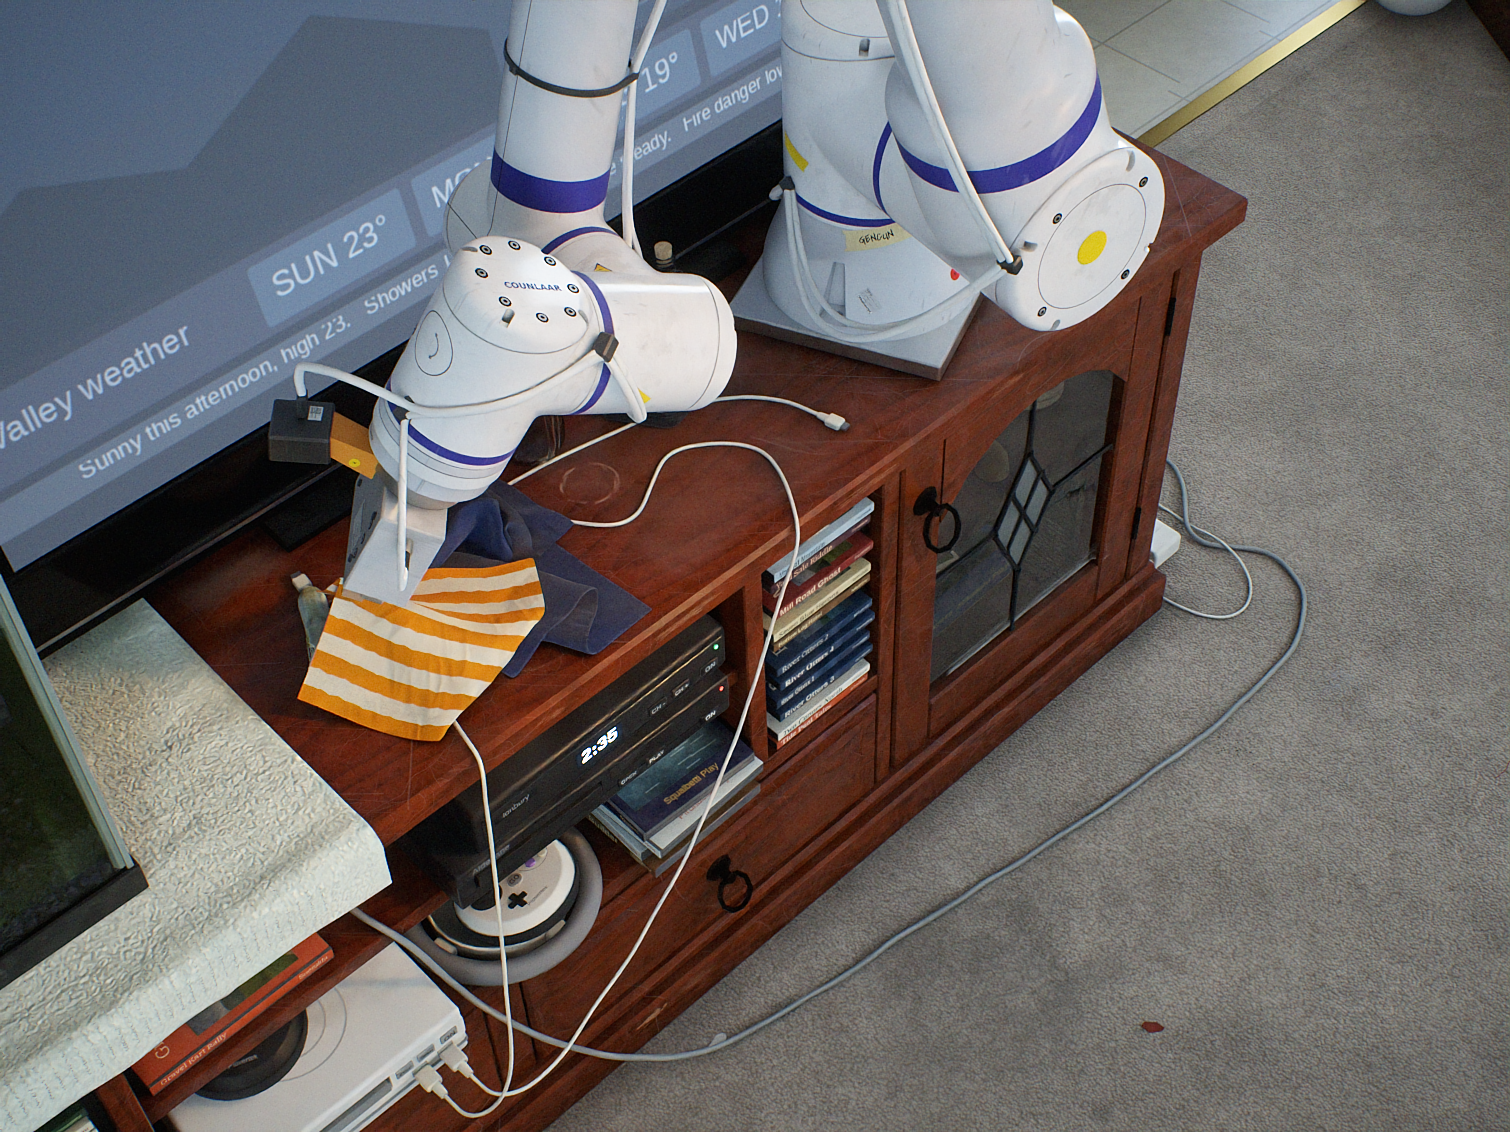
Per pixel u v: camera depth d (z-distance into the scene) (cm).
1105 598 227.7
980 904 210.4
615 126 142.9
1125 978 204.0
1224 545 242.4
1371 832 215.1
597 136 141.4
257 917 140.3
